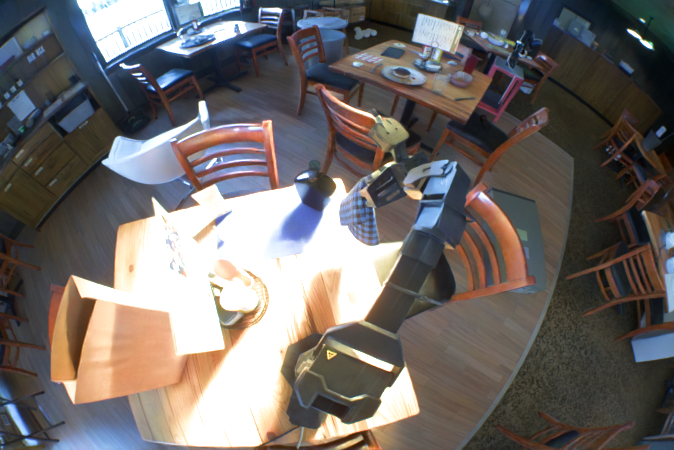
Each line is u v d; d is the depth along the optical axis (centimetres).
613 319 122.6
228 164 106.3
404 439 99.5
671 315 72.4
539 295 140.2
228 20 220.2
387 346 25.0
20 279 127.3
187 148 92.2
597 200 185.7
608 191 194.6
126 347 36.2
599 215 176.0
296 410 50.2
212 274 61.2
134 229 78.8
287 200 85.2
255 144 199.0
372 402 22.0
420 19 108.9
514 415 99.2
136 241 76.6
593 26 206.8
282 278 72.7
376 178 38.8
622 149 172.4
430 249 28.2
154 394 52.2
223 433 48.7
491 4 372.9
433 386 115.9
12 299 111.8
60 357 25.0
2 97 67.9
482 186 79.3
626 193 197.4
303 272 73.7
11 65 56.1
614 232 166.4
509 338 127.2
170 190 176.5
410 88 123.0
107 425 85.0
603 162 221.7
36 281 129.9
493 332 130.1
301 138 202.5
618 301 96.5
